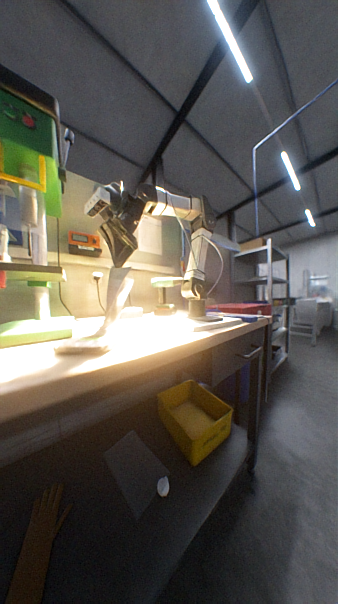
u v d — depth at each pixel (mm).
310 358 1900
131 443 671
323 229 9114
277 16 1944
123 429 754
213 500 455
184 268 1188
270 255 1343
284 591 362
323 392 1205
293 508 529
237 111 3160
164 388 1134
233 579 387
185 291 493
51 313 691
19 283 615
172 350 267
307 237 10430
